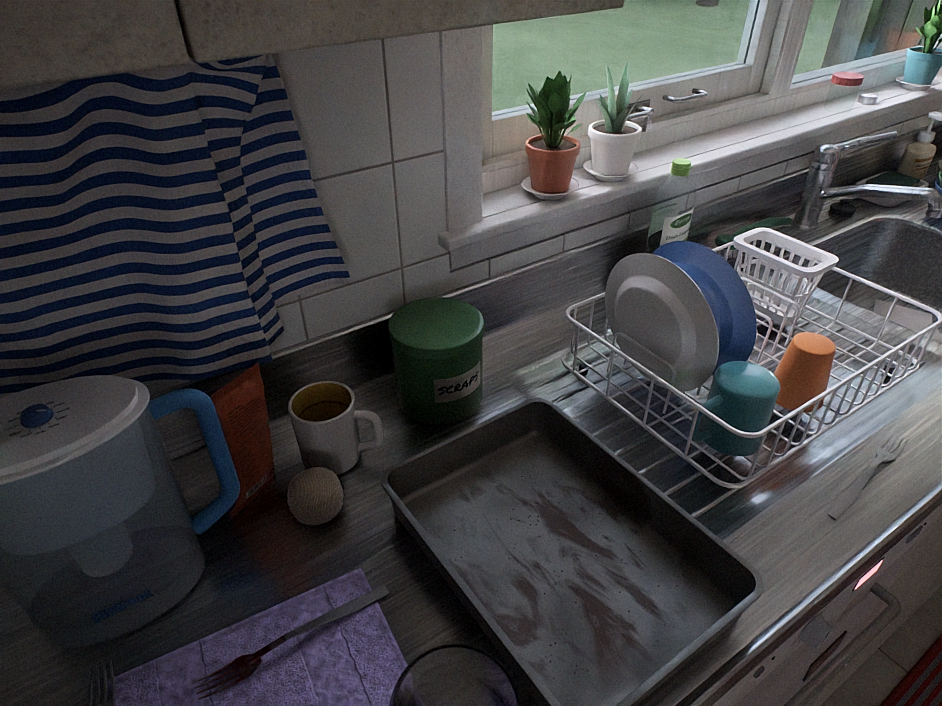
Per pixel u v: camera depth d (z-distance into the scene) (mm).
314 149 746
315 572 692
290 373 870
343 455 788
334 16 380
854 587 796
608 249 1122
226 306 687
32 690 593
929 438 849
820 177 1294
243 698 581
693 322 792
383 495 778
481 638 630
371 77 742
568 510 755
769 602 658
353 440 792
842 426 877
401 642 627
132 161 592
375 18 394
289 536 731
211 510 674
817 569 689
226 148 671
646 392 939
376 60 735
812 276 957
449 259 947
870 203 1467
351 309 889
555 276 1079
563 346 1025
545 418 842
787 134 1248
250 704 576
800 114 1354
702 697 580
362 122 763
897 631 1578
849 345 1029
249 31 359
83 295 625
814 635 730
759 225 1291
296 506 714
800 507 758
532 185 1003
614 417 896
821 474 799
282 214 740
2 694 590
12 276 573
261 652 604
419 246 901
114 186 606
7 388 634
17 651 623
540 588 672
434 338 821
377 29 398
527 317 1089
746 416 761
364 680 593
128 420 538
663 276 806
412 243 892
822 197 1312
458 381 842
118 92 562
